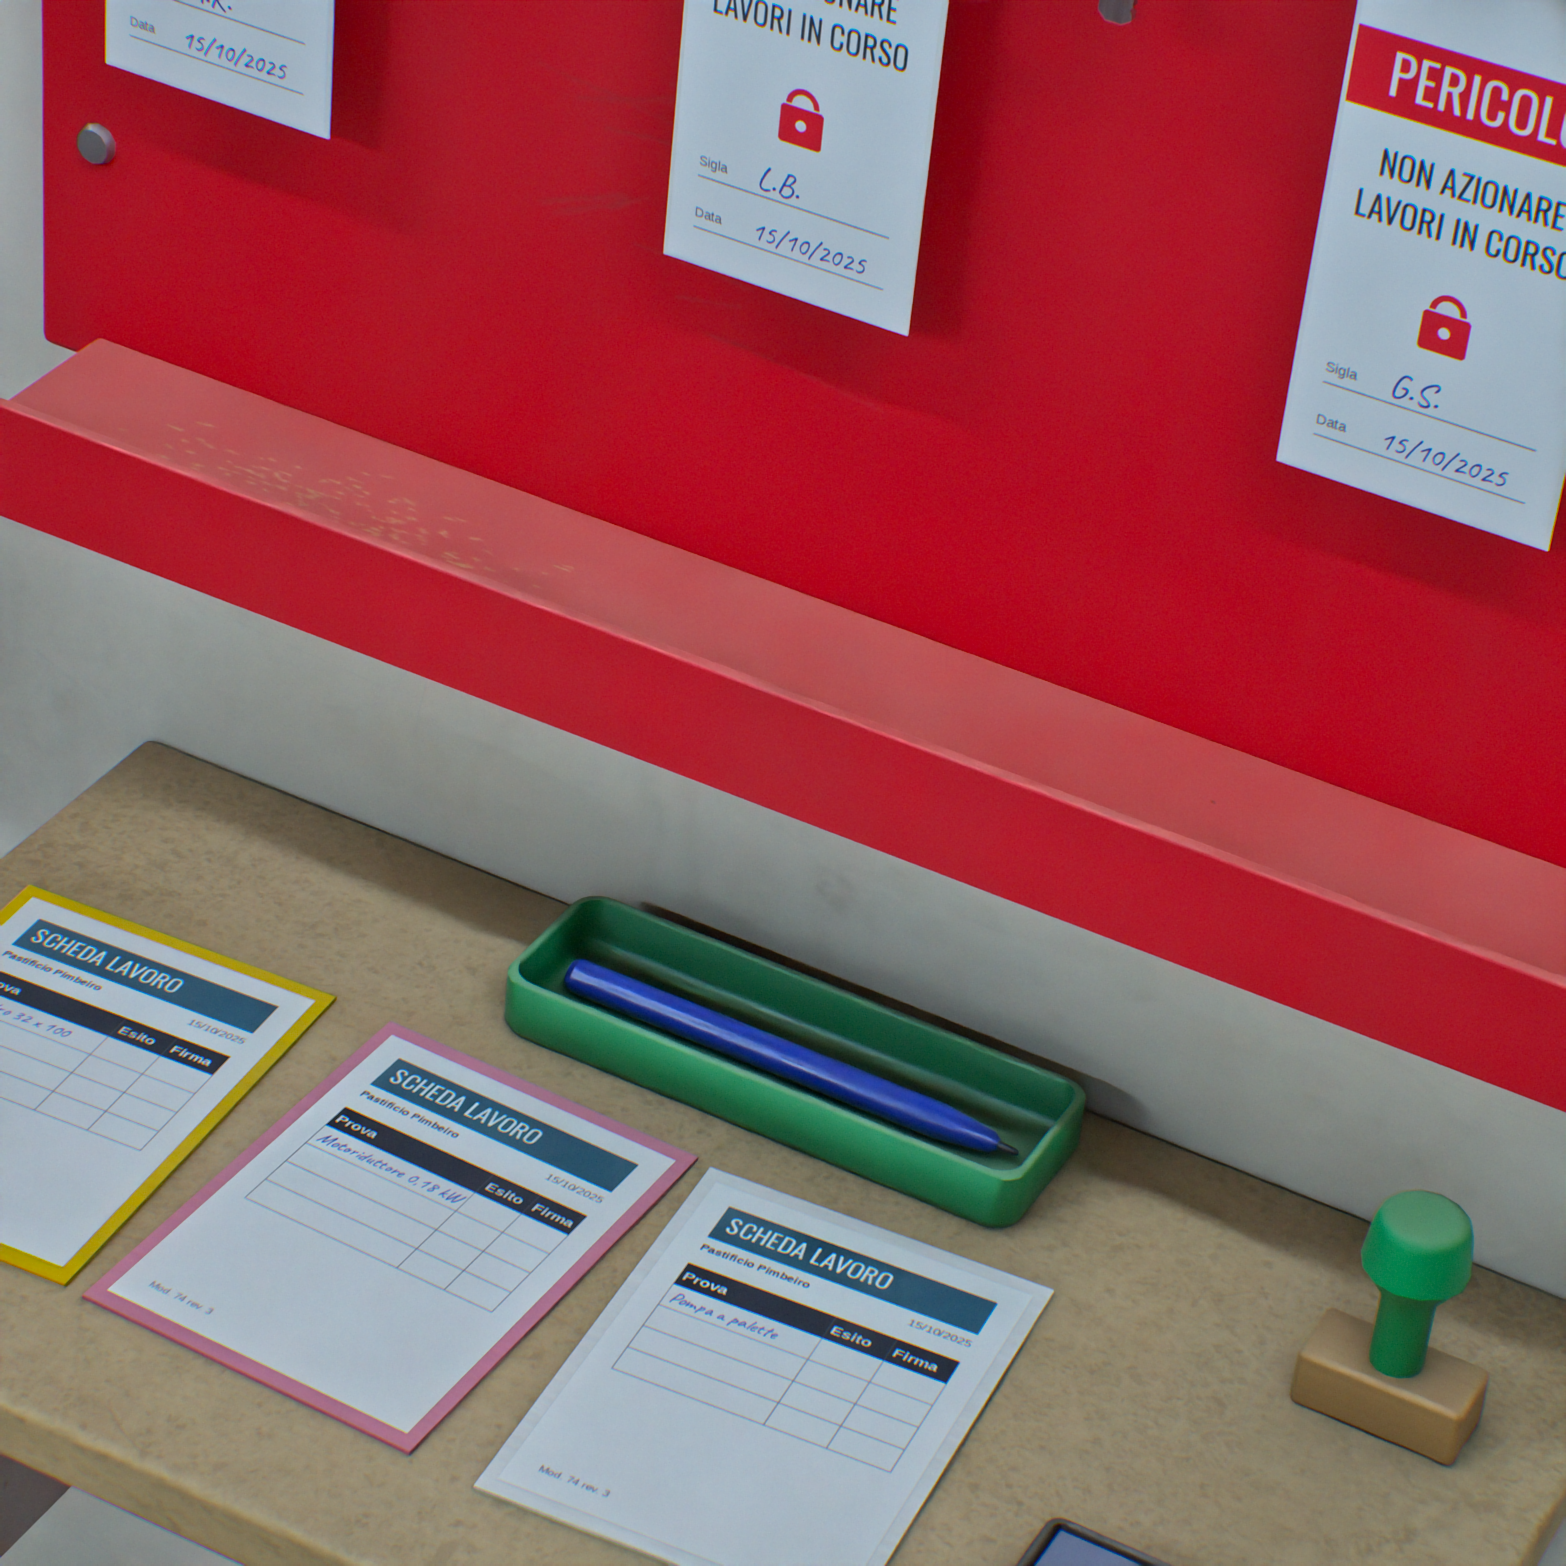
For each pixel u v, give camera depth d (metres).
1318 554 1.154
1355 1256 1.250
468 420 1.264
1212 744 1.194
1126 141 1.124
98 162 1.278
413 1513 1.137
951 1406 1.184
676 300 1.211
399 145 1.230
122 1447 1.147
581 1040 1.280
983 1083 1.282
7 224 1.327
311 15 1.198
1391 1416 1.185
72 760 1.420
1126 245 1.138
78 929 1.314
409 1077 1.273
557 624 1.173
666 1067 1.270
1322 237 1.089
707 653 1.207
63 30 1.266
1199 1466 1.177
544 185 1.213
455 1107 1.264
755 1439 1.168
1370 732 1.172
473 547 1.239
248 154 1.256
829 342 1.194
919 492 1.203
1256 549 1.162
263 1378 1.170
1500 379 1.084
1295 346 1.129
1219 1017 1.256
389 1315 1.193
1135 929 1.132
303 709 1.364
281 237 1.264
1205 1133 1.278
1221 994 1.252
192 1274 1.200
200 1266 1.202
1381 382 1.100
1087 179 1.134
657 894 1.332
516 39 1.195
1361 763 1.178
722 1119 1.273
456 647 1.193
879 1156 1.248
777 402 1.211
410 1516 1.137
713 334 1.210
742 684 1.154
